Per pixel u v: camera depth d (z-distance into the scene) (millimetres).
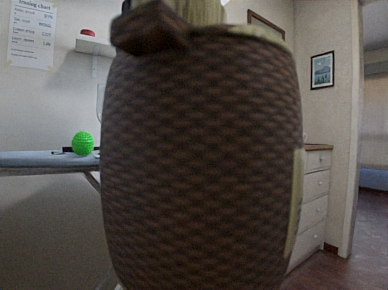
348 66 1634
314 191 1608
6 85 795
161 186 225
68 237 983
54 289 945
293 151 247
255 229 223
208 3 335
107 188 282
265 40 235
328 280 1390
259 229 225
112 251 297
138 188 239
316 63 1881
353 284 1315
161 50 223
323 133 1852
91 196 1045
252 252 226
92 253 1057
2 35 768
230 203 214
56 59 910
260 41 230
